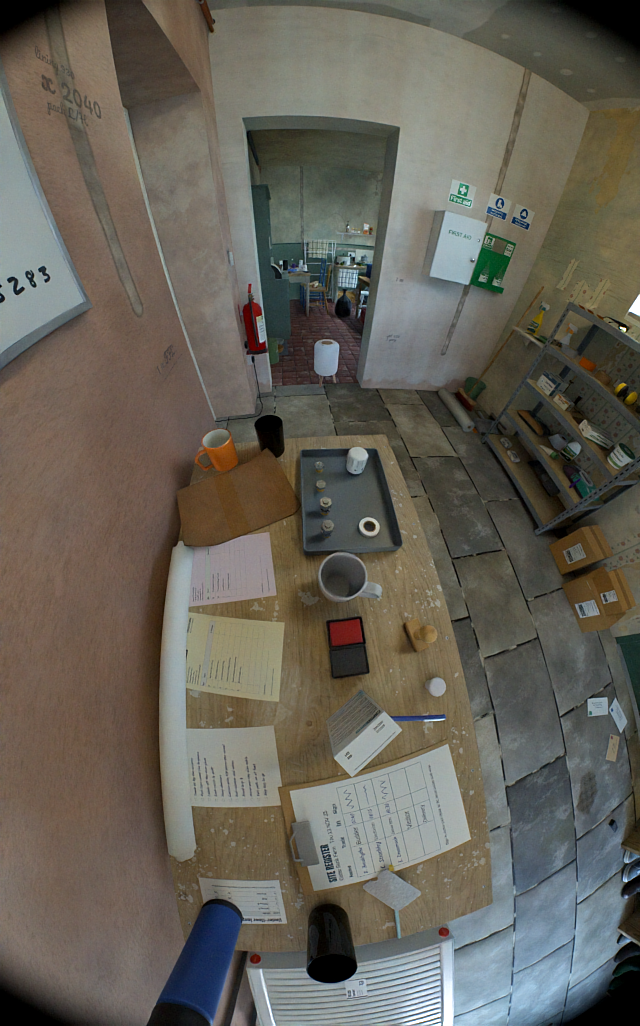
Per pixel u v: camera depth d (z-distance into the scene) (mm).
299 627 428
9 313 129
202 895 147
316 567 492
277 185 2521
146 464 465
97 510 317
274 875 184
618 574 895
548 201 684
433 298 1499
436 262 1167
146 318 418
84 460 291
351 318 3679
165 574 508
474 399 2192
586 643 976
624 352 762
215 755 300
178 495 585
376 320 1682
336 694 364
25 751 116
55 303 184
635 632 813
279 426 610
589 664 906
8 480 170
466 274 1212
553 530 1423
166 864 192
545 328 1258
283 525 544
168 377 550
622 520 966
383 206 1016
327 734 328
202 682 367
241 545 515
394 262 1278
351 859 200
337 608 447
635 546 878
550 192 626
